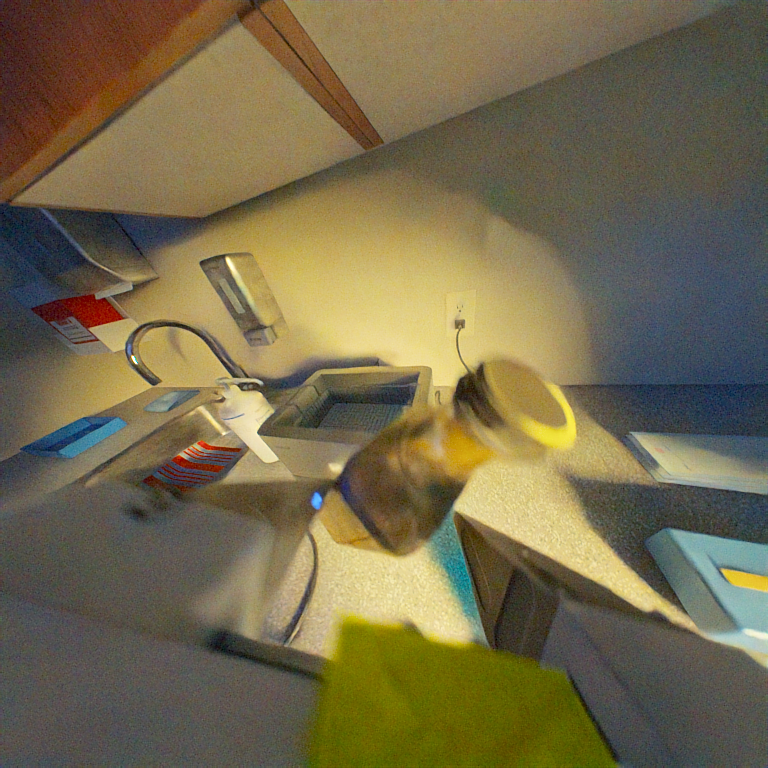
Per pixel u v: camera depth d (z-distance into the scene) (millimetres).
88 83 172
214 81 183
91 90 174
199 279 629
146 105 191
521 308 464
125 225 578
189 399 914
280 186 430
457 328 495
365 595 277
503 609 60
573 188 338
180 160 277
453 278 461
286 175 384
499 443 50
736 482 296
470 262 435
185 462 789
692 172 301
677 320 410
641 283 389
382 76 216
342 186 409
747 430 364
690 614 210
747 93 257
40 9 152
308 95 219
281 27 154
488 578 69
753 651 195
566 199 347
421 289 491
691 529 272
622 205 337
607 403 470
